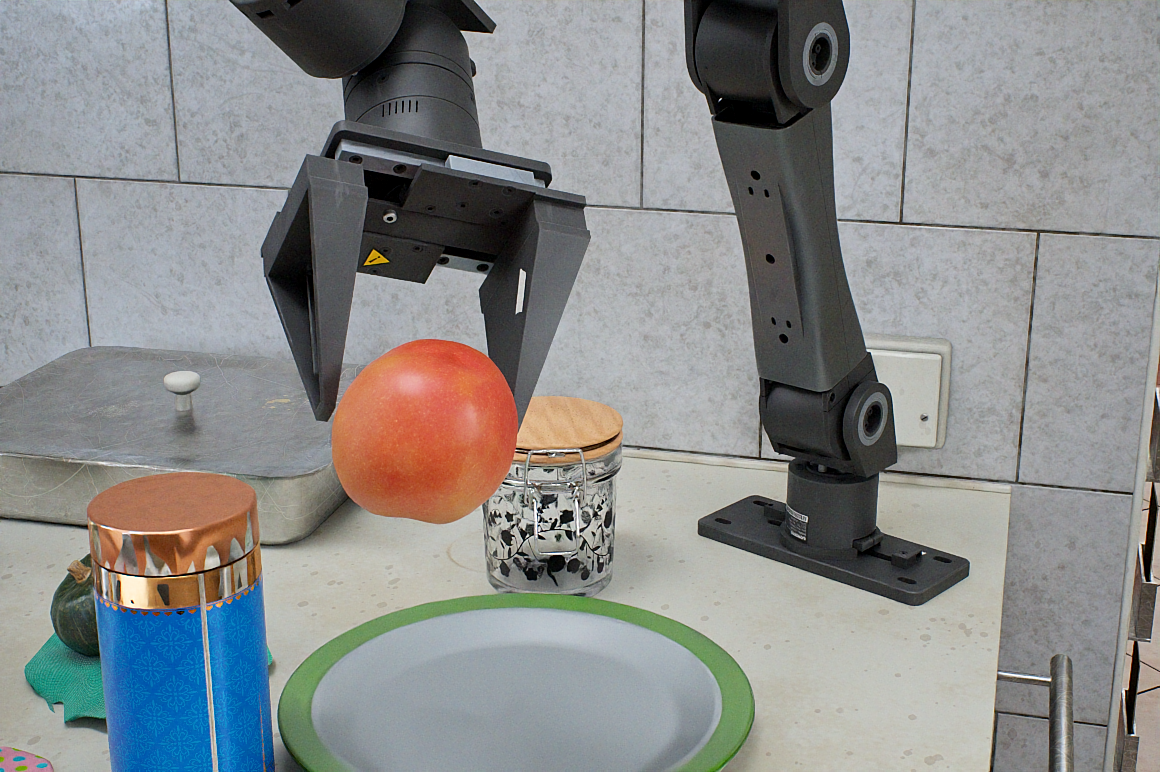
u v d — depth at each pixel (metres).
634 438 1.376
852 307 1.088
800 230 1.034
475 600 1.058
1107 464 1.276
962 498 1.289
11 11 1.414
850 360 1.100
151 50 1.389
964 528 1.231
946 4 1.208
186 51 1.381
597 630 1.032
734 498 1.288
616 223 1.325
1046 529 1.305
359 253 0.744
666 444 1.370
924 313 1.280
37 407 1.303
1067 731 1.090
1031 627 1.332
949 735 0.942
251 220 1.412
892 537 1.189
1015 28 1.200
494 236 0.750
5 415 1.285
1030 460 1.292
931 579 1.120
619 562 1.172
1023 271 1.250
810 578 1.146
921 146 1.243
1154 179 1.205
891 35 1.224
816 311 1.063
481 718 0.943
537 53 1.301
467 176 0.714
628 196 1.316
